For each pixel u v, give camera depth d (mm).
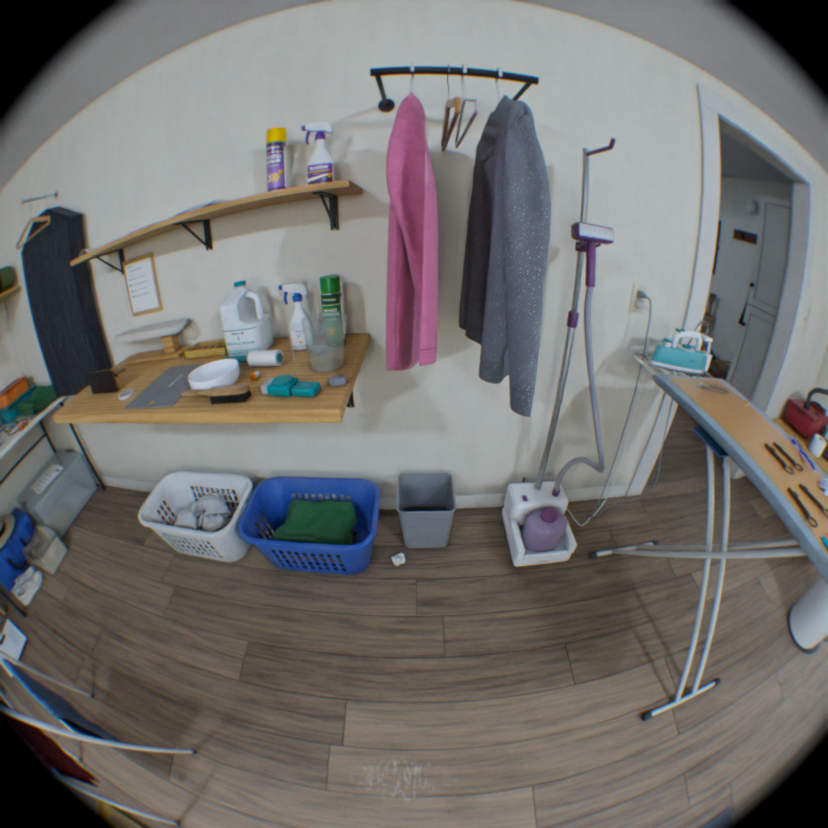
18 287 869
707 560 775
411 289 676
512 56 678
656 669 854
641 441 1512
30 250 737
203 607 1122
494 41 645
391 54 685
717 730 518
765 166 1079
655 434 1470
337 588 1291
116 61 353
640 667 883
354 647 1066
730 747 418
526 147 477
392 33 632
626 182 905
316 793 557
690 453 1982
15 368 1115
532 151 471
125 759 405
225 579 1265
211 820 344
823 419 1115
